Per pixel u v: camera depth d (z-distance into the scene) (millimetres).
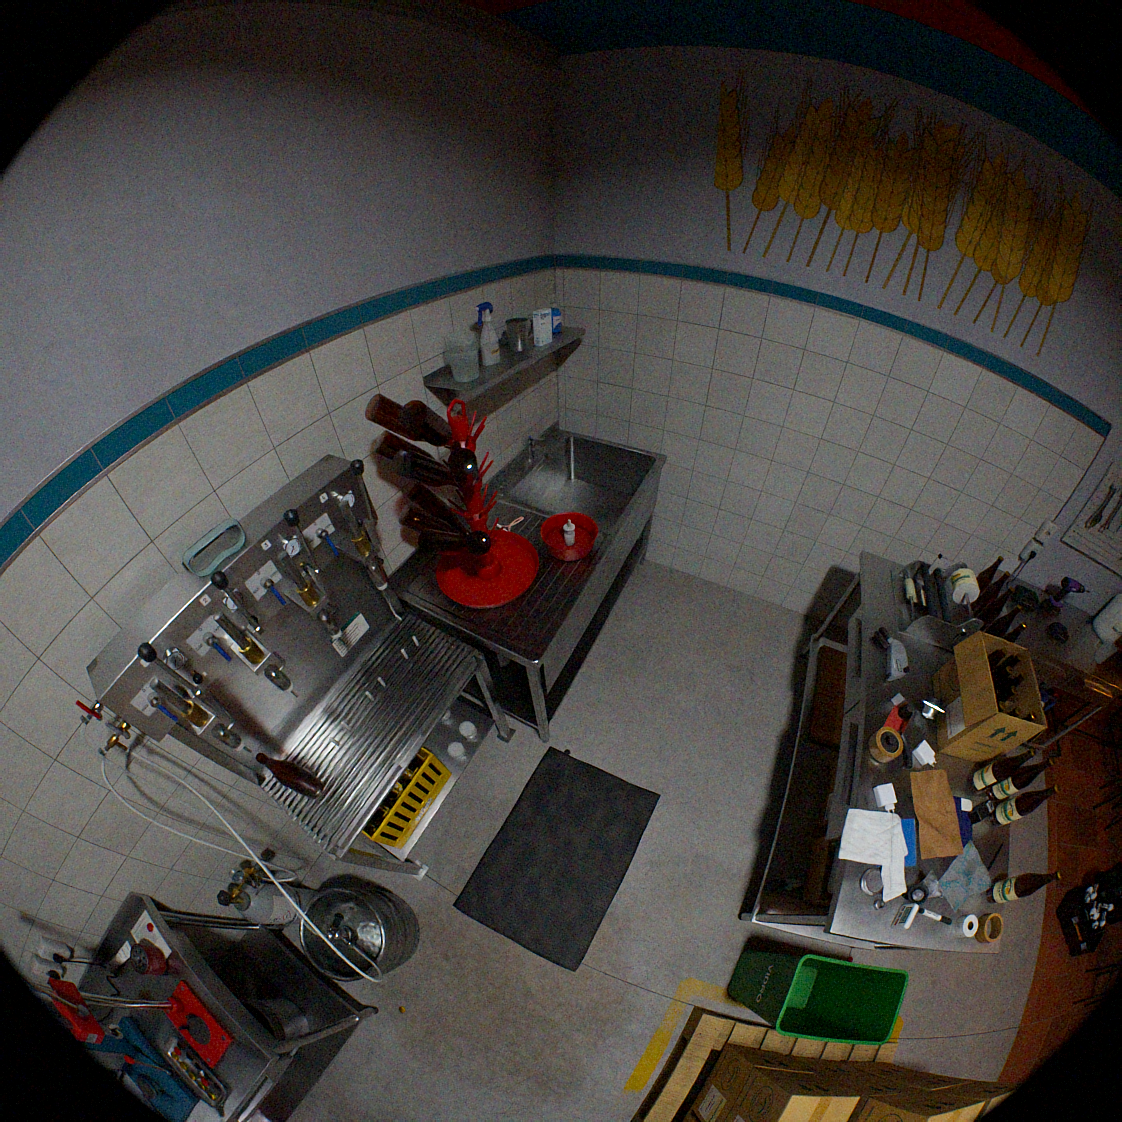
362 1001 1027
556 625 1427
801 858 1330
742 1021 986
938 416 1359
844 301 1292
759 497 2119
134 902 579
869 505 1809
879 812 896
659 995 1115
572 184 1428
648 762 1874
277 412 886
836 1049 731
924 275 1044
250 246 622
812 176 1016
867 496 1786
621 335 1874
